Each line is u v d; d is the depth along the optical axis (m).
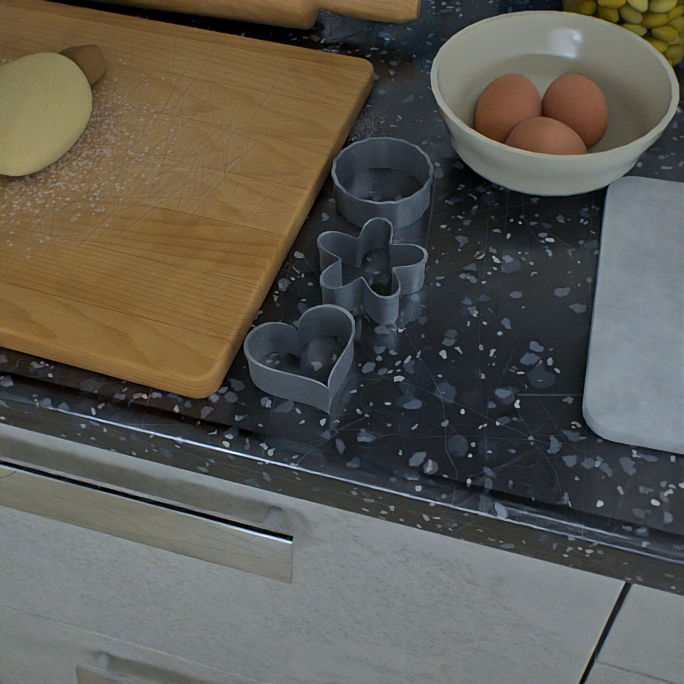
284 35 0.744
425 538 0.563
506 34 0.652
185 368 0.521
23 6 0.743
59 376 0.542
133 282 0.561
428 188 0.608
